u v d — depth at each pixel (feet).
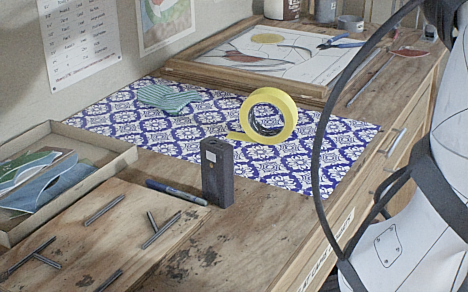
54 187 3.435
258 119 4.287
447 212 1.600
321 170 3.623
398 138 4.706
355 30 6.105
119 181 3.446
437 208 1.617
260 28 6.102
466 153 1.499
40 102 4.132
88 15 4.326
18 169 3.622
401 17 1.381
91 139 3.954
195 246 2.984
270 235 3.053
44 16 3.944
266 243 2.994
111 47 4.650
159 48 5.232
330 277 5.196
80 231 3.010
